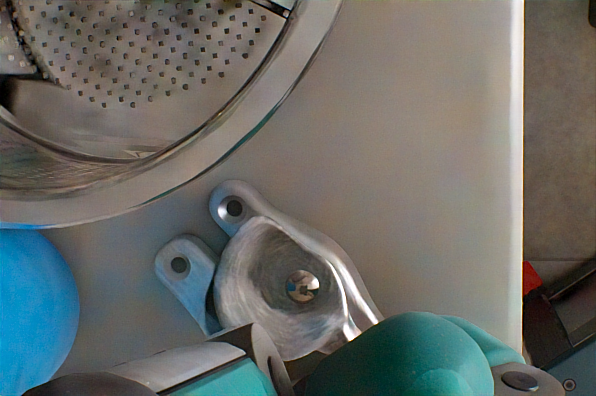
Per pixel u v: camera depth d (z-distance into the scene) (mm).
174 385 113
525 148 1079
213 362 134
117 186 190
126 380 103
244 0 253
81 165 249
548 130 1073
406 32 248
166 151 189
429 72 249
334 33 251
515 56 247
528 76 1069
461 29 246
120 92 260
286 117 255
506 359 220
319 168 256
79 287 269
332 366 160
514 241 253
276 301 249
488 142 249
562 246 1086
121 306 268
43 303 234
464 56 247
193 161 187
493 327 254
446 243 254
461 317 255
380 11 249
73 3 259
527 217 1088
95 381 100
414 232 254
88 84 261
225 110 186
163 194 189
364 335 157
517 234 253
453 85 248
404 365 148
